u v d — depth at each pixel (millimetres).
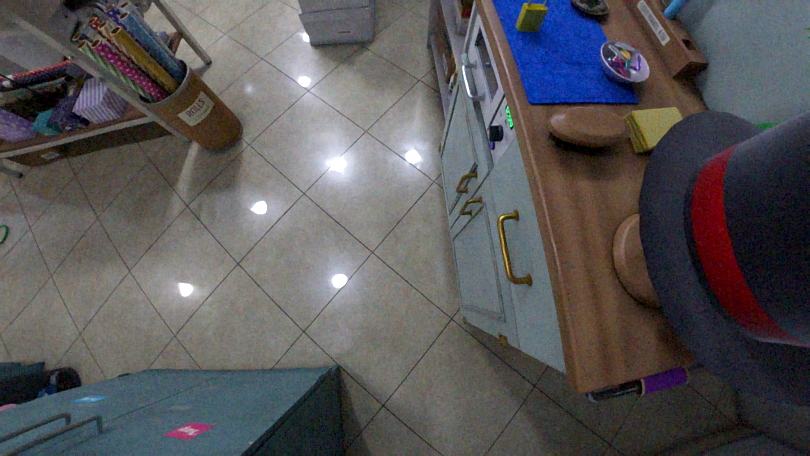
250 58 1489
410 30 1531
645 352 278
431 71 1435
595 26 422
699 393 956
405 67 1444
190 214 1212
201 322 1073
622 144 356
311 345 1051
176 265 1143
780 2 255
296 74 1441
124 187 1262
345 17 1334
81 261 1146
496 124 516
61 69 1148
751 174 137
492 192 545
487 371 1019
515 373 1014
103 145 1344
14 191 1274
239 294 1108
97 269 1135
